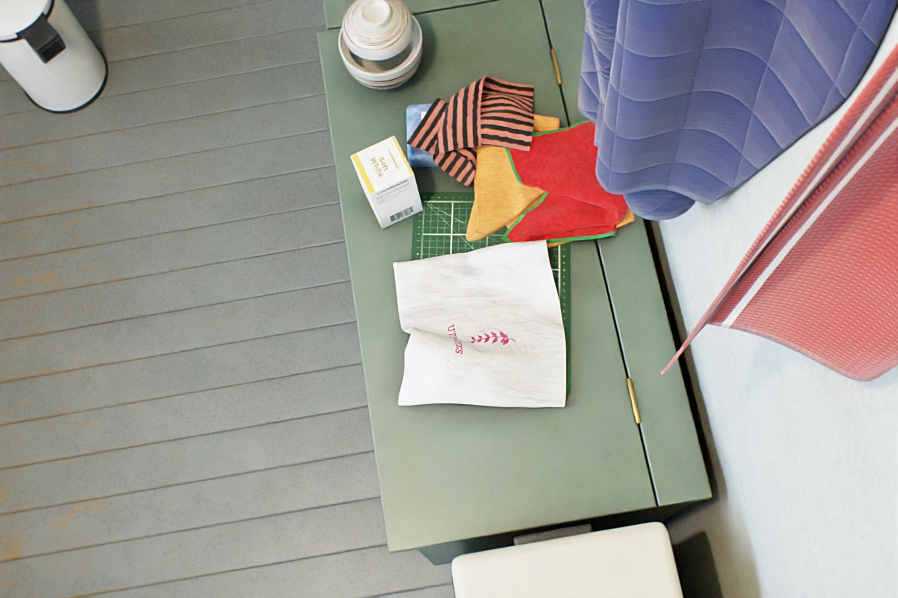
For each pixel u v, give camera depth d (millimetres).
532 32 1430
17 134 1974
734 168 921
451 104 1339
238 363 1785
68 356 1810
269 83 1976
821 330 642
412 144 1331
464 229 1331
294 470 1713
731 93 844
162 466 1731
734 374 1091
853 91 680
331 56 1438
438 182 1359
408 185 1259
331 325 1798
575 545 1112
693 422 1228
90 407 1775
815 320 637
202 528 1691
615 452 1221
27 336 1829
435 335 1221
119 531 1698
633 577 1097
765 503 1056
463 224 1334
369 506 1685
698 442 1219
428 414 1252
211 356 1793
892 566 750
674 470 1209
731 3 741
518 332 1257
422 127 1349
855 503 803
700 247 1142
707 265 1125
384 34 1296
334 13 1462
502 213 1316
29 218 1910
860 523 800
